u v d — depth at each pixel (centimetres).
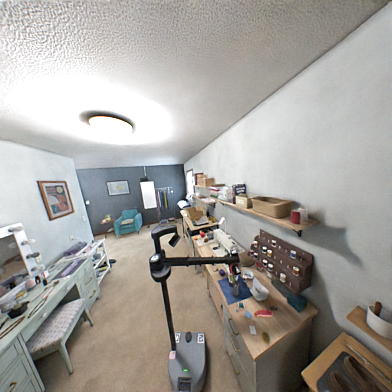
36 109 82.3
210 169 220.3
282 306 82.8
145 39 47.6
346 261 63.1
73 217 200.3
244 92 84.2
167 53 53.6
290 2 40.8
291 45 55.0
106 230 404.1
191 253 237.7
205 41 50.2
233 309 83.7
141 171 417.7
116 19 41.1
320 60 62.4
